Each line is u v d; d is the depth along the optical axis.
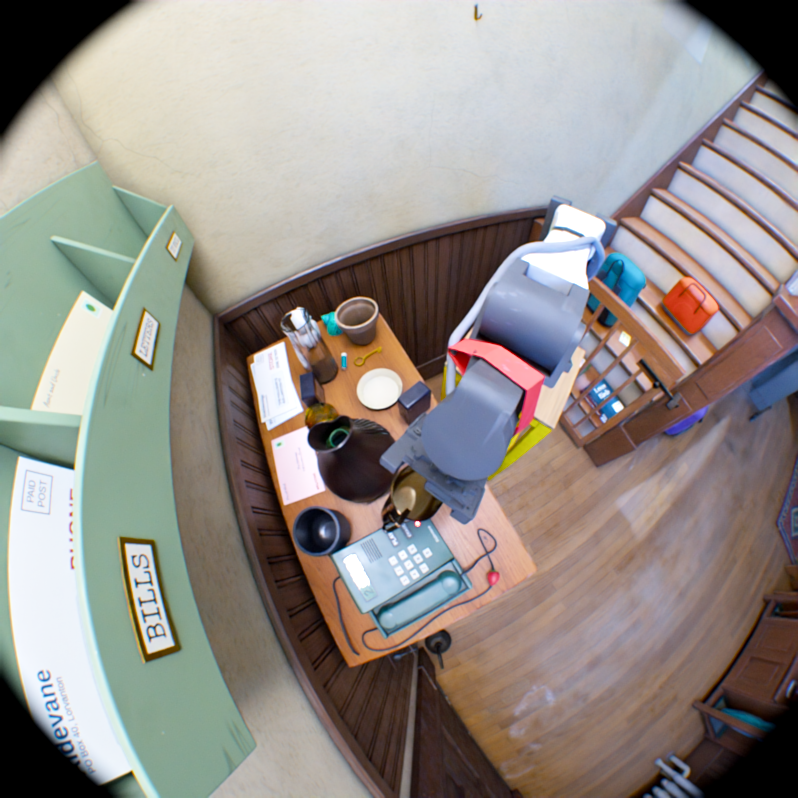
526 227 0.877
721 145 0.581
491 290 0.190
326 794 0.130
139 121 0.190
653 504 1.109
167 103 0.197
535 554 1.088
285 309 0.735
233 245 0.510
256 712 0.172
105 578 0.084
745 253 0.642
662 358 0.643
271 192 0.457
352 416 0.625
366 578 0.414
